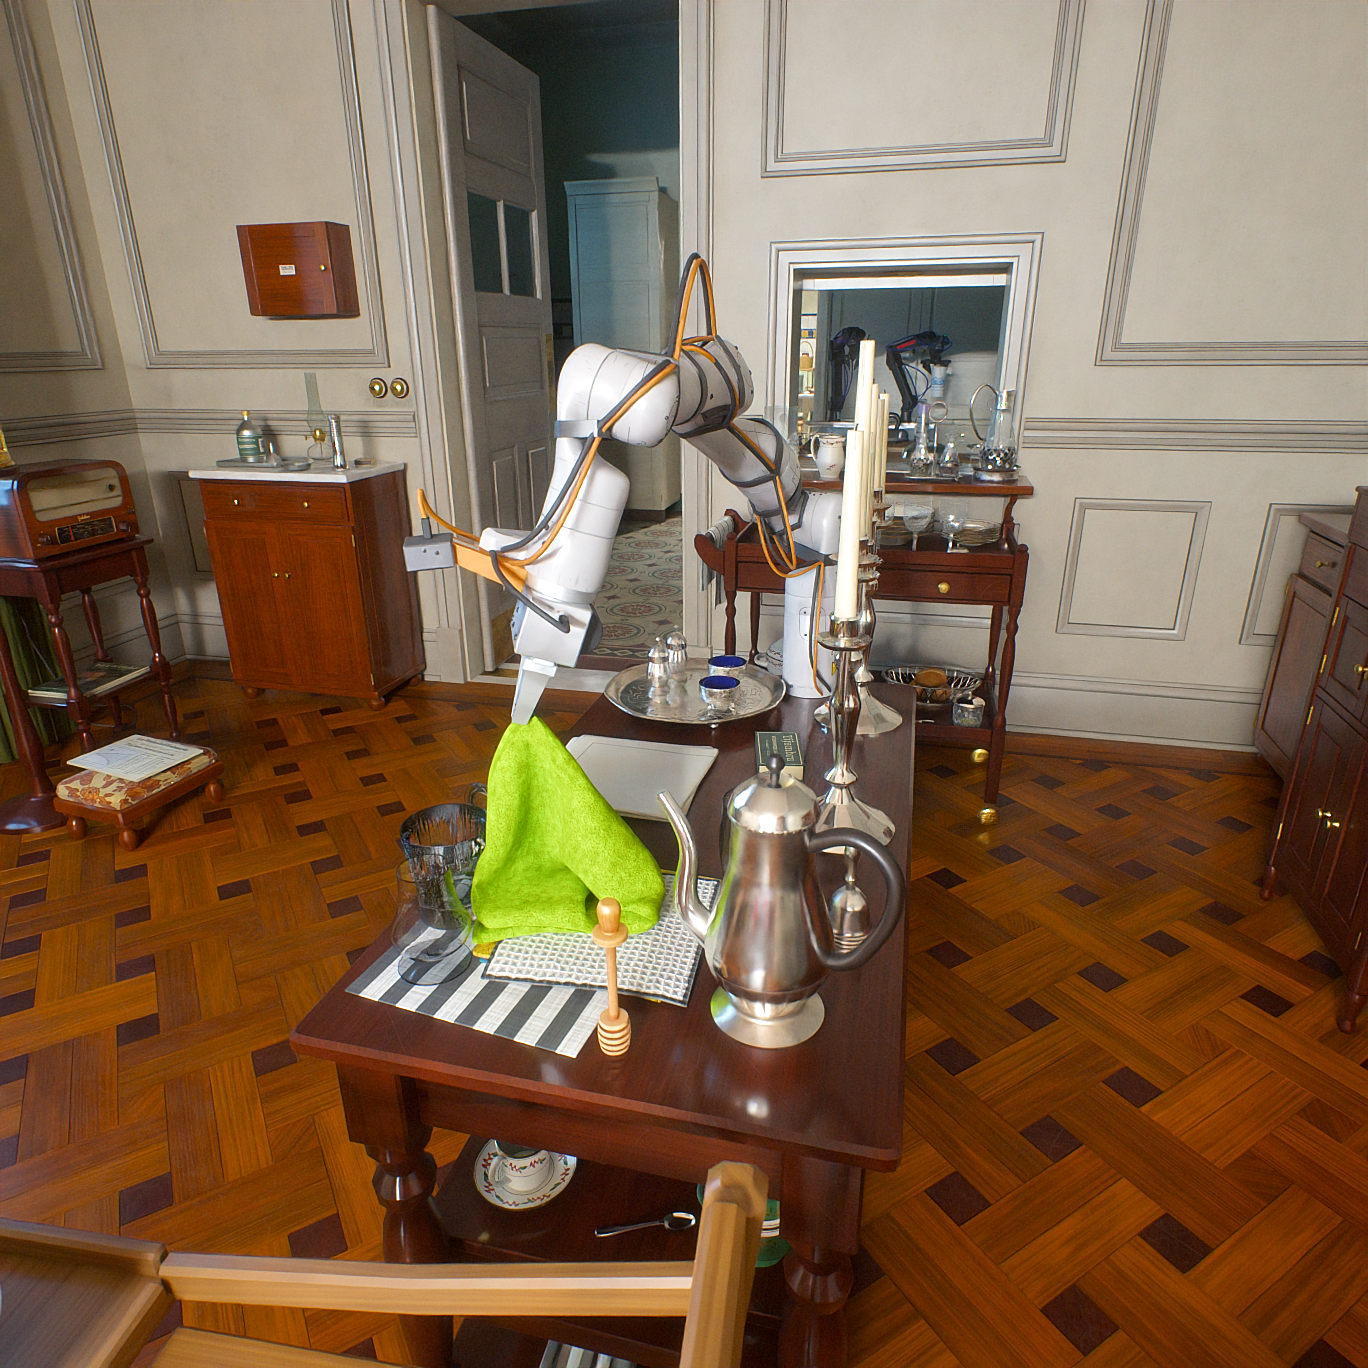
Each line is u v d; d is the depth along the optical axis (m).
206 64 3.174
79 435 3.493
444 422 3.414
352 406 3.486
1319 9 2.398
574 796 0.893
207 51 3.157
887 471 3.077
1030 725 3.238
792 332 3.026
